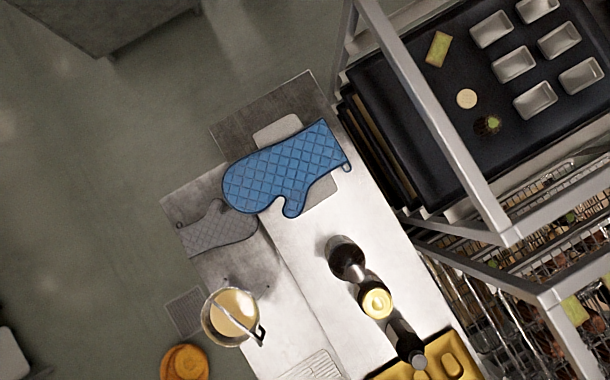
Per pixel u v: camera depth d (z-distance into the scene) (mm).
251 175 805
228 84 2205
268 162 807
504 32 861
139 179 2173
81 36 1846
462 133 854
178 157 2180
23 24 2220
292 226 868
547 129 856
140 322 2129
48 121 2189
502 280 601
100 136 2185
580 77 859
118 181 2171
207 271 1306
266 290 1303
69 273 2142
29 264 2144
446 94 859
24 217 2158
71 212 2161
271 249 1311
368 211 870
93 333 2124
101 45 1984
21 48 2212
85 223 2158
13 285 2137
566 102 859
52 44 2214
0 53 2210
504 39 867
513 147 853
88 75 2204
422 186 848
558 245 684
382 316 748
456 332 839
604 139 2196
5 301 2132
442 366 846
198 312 2133
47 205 2162
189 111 2195
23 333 2123
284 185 804
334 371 1289
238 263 1308
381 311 750
